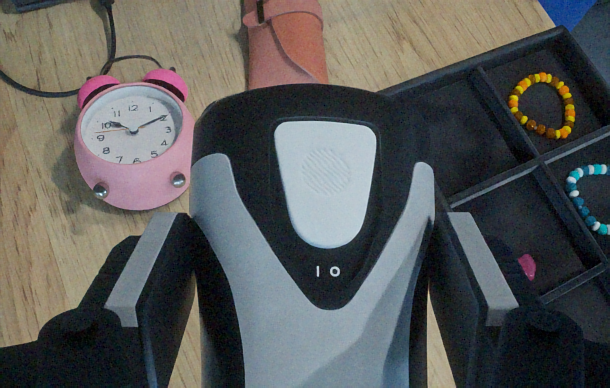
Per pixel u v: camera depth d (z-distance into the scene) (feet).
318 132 0.397
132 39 1.604
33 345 0.297
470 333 0.324
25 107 1.489
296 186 0.384
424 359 0.393
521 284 0.351
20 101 1.494
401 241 0.393
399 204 0.398
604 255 1.435
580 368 0.259
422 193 0.415
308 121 0.399
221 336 0.373
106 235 1.386
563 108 1.652
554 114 1.640
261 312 0.364
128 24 1.622
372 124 0.406
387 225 0.390
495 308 0.309
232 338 0.367
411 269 0.395
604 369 0.282
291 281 0.368
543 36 1.656
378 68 1.661
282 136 0.394
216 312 0.381
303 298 0.365
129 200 1.315
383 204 0.392
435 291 0.419
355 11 1.731
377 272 0.379
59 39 1.578
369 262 0.379
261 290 0.368
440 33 1.737
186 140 1.314
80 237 1.377
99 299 0.335
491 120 1.605
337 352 0.356
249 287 0.371
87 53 1.571
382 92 1.513
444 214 0.405
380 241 0.385
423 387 0.383
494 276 0.334
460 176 1.526
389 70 1.663
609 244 1.503
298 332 0.358
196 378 1.288
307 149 0.392
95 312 0.296
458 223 0.393
